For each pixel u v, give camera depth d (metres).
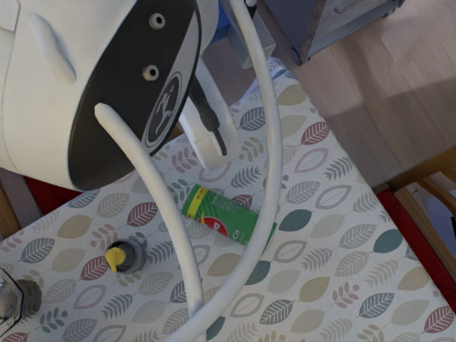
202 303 0.203
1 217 1.093
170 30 0.198
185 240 0.199
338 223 0.948
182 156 0.976
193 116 0.349
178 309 0.924
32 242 0.949
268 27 1.859
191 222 0.953
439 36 1.842
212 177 0.969
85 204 0.961
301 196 0.959
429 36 1.842
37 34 0.170
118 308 0.926
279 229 0.948
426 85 1.807
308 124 0.983
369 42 1.842
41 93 0.177
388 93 1.804
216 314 0.192
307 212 0.953
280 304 0.922
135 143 0.186
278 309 0.921
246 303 0.924
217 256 0.941
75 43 0.176
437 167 1.039
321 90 1.810
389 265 0.930
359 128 1.781
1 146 0.192
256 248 0.206
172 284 0.932
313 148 0.974
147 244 0.947
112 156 0.198
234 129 0.355
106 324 0.921
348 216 0.949
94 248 0.947
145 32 0.190
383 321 0.914
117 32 0.183
